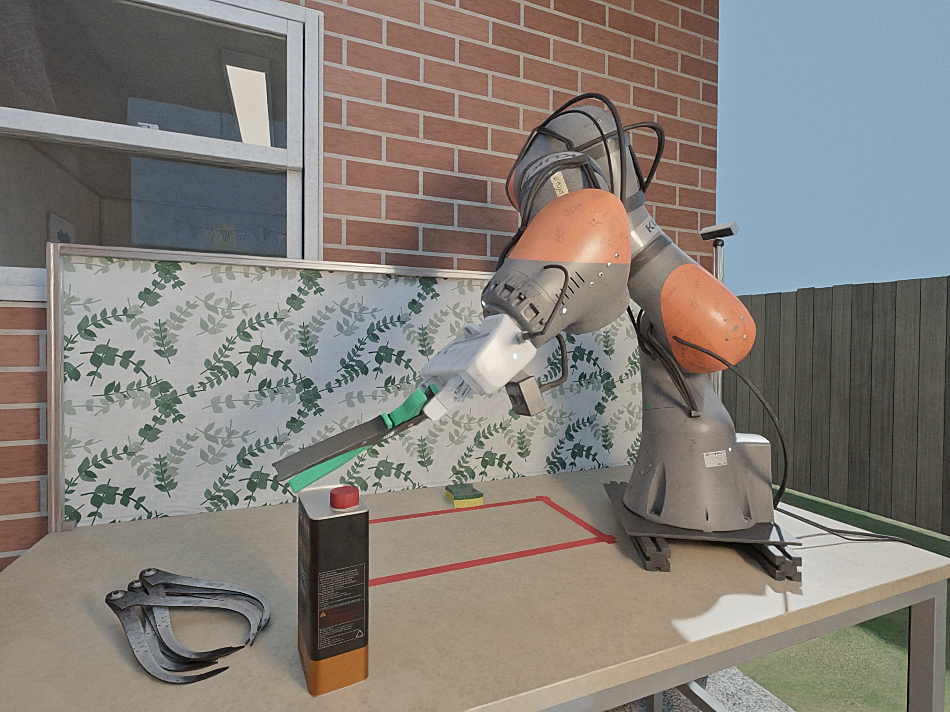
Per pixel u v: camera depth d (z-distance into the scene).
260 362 1.055
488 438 1.266
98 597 0.682
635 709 1.509
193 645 0.577
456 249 1.288
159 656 0.544
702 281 0.826
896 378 3.481
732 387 4.757
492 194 1.326
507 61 1.337
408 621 0.630
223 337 1.027
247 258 1.024
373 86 1.197
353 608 0.512
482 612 0.652
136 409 0.970
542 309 0.503
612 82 1.474
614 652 0.570
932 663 0.817
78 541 0.869
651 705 1.448
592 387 1.387
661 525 0.850
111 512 0.957
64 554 0.817
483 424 1.259
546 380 1.329
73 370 0.930
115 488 0.959
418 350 1.190
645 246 0.844
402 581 0.734
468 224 1.300
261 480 1.060
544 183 0.616
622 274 0.539
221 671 0.530
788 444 4.227
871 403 3.629
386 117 1.210
